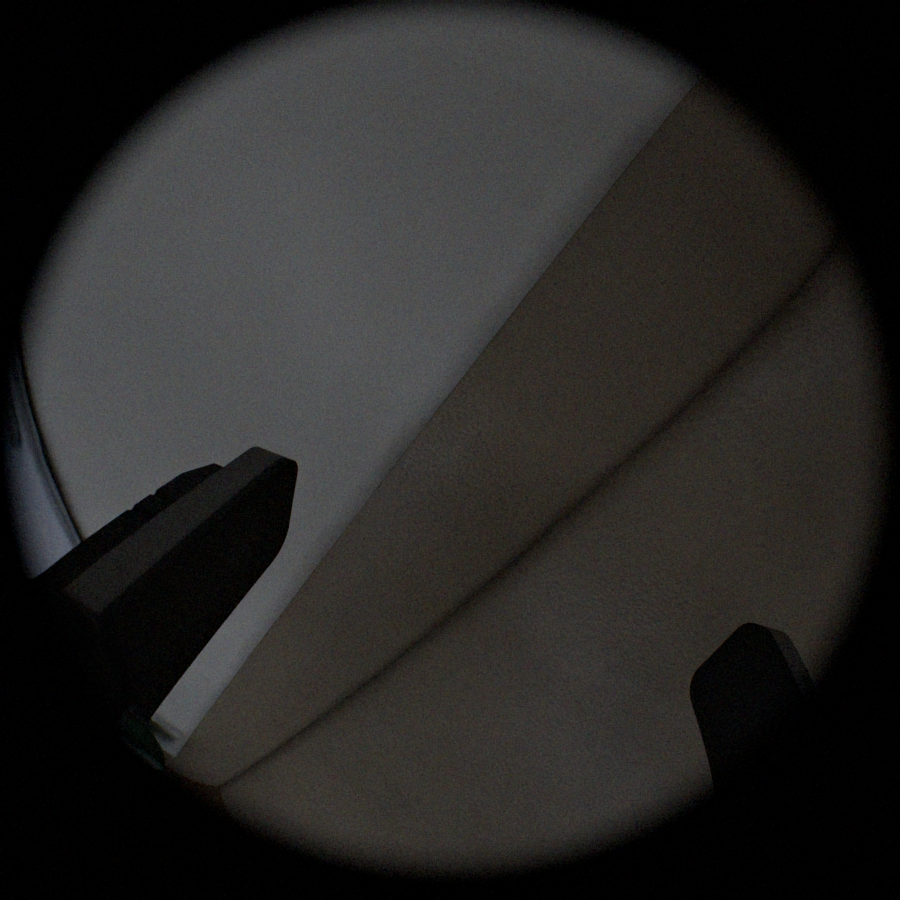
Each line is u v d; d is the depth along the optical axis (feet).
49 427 0.471
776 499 0.308
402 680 0.537
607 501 0.386
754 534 0.318
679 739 0.361
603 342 0.325
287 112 0.286
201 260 0.347
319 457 0.412
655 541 0.361
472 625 0.471
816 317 0.282
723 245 0.281
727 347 0.316
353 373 0.368
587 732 0.409
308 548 0.466
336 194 0.308
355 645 0.533
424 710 0.521
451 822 0.524
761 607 0.318
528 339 0.332
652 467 0.361
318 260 0.332
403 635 0.511
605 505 0.386
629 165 0.269
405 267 0.324
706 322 0.307
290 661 0.572
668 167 0.264
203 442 0.430
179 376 0.401
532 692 0.436
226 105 0.288
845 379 0.274
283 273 0.341
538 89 0.257
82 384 0.429
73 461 0.486
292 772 0.720
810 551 0.296
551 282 0.311
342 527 0.444
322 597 0.498
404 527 0.432
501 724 0.461
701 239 0.281
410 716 0.535
